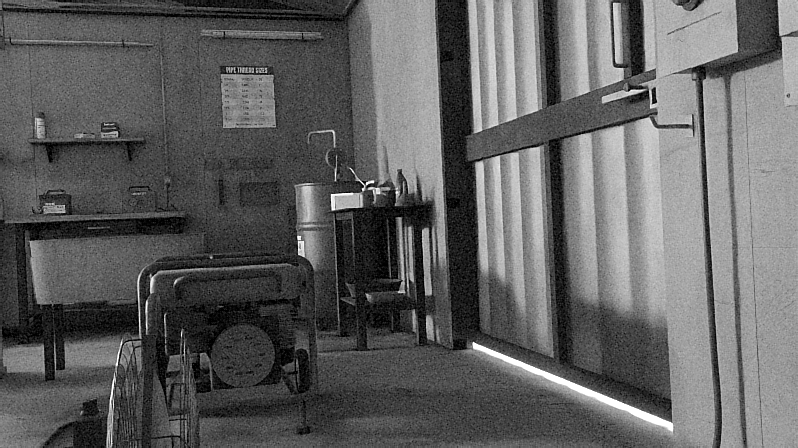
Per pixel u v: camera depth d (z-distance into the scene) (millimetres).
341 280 4834
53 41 5746
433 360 3861
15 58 5727
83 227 5327
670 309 2176
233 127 6126
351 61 6326
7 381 3852
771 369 1804
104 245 3849
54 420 2976
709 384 2025
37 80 5763
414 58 4543
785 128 1729
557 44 3178
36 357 4585
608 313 2845
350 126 6381
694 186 2048
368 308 4285
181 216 5443
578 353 3086
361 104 6025
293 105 6259
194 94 6056
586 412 2719
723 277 1952
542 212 3385
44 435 2758
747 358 1881
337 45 6361
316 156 6303
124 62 5924
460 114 4157
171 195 6001
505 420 2658
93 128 5860
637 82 2525
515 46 3551
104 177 5875
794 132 1704
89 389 3544
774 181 1767
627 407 2771
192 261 2481
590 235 2963
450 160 4139
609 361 2854
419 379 3412
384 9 5185
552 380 3270
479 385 3234
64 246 3801
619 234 2749
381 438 2504
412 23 4552
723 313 1958
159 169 5980
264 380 2643
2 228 5688
